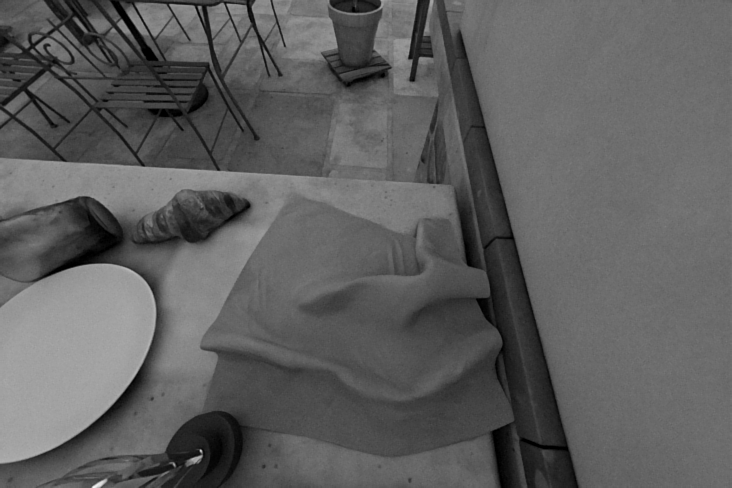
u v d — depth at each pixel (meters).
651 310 0.166
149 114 1.800
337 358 0.285
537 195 0.284
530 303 0.293
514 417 0.272
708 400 0.137
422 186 0.423
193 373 0.285
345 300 0.311
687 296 0.148
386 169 1.622
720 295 0.134
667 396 0.155
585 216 0.220
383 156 1.671
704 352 0.139
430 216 0.395
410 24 2.549
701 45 0.148
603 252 0.201
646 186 0.173
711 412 0.135
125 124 1.705
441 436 0.263
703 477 0.137
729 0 0.138
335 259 0.354
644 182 0.175
